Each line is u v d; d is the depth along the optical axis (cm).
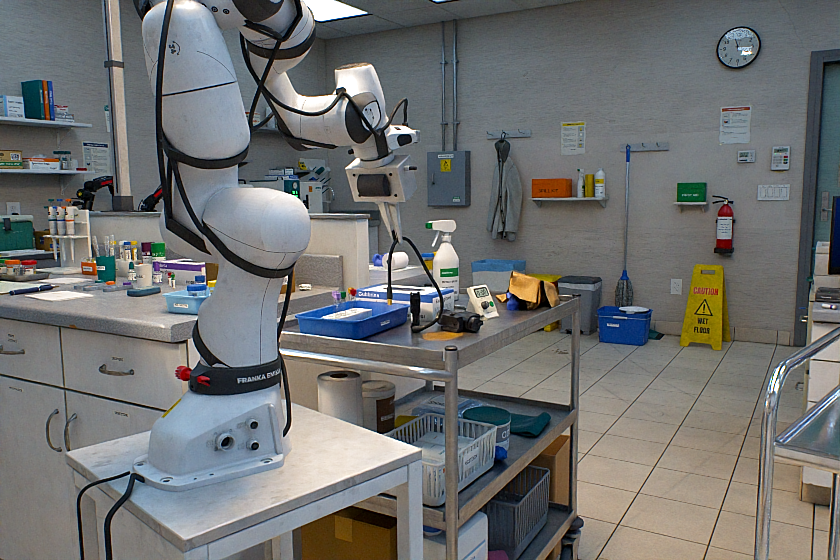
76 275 247.6
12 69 441.6
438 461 153.0
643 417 363.0
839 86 497.6
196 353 158.8
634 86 559.9
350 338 153.1
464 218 651.1
